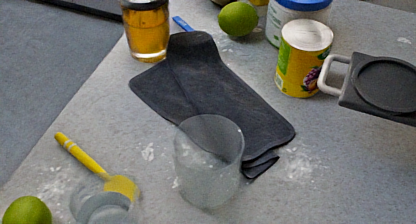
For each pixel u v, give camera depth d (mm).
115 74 791
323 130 718
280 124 721
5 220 550
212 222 614
